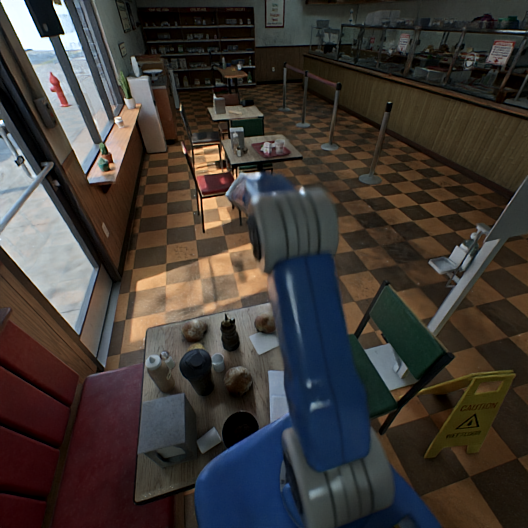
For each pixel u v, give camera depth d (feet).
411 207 10.889
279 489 1.390
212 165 14.135
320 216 0.979
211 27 26.525
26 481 2.909
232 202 2.068
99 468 3.389
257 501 1.359
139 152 13.937
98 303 6.661
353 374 1.017
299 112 21.821
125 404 3.950
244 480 1.422
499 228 3.048
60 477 3.525
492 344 6.341
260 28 27.569
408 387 5.621
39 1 5.636
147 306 7.247
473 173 12.622
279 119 20.379
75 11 8.808
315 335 0.994
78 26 9.042
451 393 5.526
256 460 1.487
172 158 14.883
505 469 4.597
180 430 2.332
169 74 21.023
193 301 7.364
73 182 6.133
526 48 10.649
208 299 7.412
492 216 10.359
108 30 12.191
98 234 6.972
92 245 6.962
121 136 9.648
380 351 6.188
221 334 3.693
